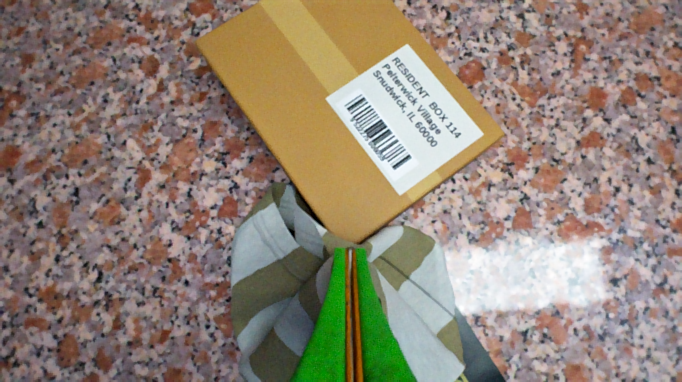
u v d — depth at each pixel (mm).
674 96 330
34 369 284
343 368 78
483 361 264
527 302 294
